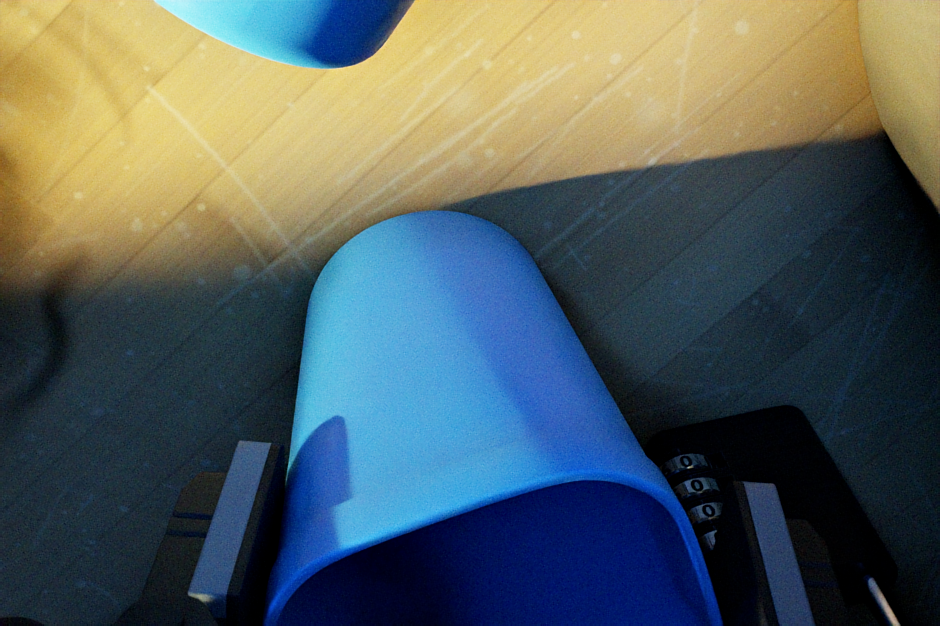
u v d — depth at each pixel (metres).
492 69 0.254
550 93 0.259
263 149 0.254
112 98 0.244
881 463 0.324
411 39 0.248
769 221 0.283
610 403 0.206
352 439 0.199
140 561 0.300
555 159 0.266
